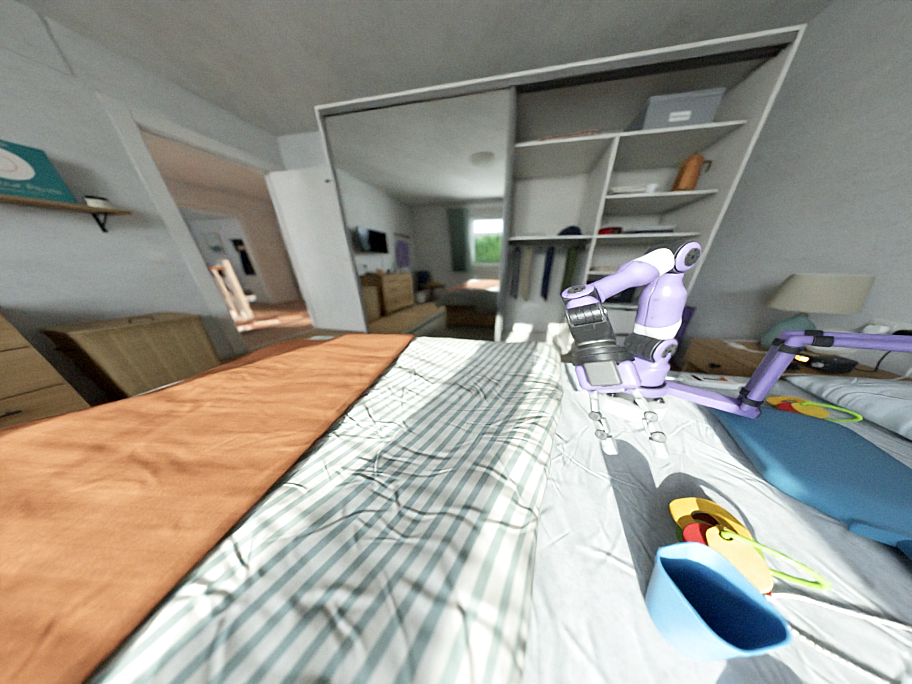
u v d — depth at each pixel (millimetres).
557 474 374
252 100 1691
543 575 251
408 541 231
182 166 2822
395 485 300
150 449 348
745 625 187
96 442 360
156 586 199
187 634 177
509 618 176
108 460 329
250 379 552
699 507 304
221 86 1559
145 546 228
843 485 309
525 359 666
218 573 211
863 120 920
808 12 1105
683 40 1242
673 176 1697
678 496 339
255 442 362
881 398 462
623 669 193
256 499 274
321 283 2535
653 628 215
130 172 1401
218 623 182
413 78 1493
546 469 300
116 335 1148
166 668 163
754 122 1108
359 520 259
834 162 995
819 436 397
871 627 215
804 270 1061
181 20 1138
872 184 877
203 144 1686
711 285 1571
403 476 313
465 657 152
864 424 489
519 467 284
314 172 2039
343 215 1697
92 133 1269
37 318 1175
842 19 1019
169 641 174
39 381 961
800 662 197
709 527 277
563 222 1967
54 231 1194
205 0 1052
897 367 777
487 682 147
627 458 405
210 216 5724
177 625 182
